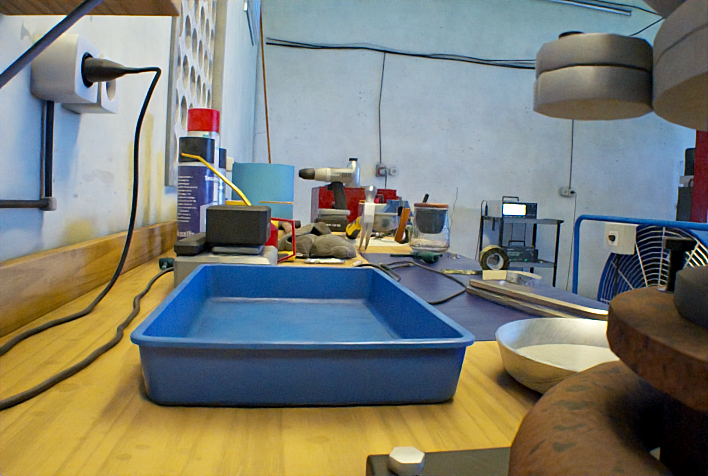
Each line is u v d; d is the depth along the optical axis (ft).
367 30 14.908
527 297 1.858
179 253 1.914
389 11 14.928
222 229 1.985
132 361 1.160
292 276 1.885
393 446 0.813
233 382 0.918
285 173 6.015
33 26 1.530
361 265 1.940
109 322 1.491
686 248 0.502
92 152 2.177
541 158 15.995
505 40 15.461
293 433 0.848
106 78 1.661
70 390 0.954
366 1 14.812
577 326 1.318
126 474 0.675
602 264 16.662
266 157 14.927
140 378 1.055
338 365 0.940
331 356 0.934
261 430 0.853
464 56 15.273
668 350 0.307
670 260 0.521
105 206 2.389
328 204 9.067
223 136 7.299
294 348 0.907
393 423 0.903
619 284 7.351
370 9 14.852
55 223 1.818
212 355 0.902
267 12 14.491
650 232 6.578
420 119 15.379
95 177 2.232
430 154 15.526
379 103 15.142
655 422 0.497
